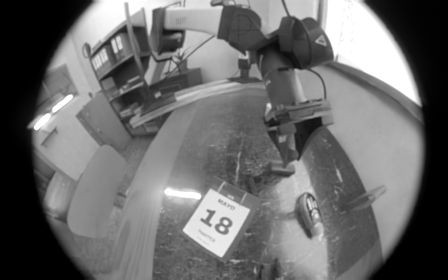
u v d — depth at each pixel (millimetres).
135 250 91
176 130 338
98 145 1180
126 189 839
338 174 187
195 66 1006
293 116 95
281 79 110
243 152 261
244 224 138
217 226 128
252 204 144
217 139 296
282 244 115
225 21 87
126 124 1248
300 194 175
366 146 151
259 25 77
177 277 73
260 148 268
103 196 184
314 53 72
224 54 912
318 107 89
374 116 113
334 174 190
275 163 213
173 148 280
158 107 392
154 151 274
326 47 57
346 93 205
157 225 140
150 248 104
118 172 285
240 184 204
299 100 108
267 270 85
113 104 1005
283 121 128
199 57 926
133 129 1341
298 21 50
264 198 180
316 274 52
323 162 220
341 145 263
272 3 364
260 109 410
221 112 400
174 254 105
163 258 95
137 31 494
